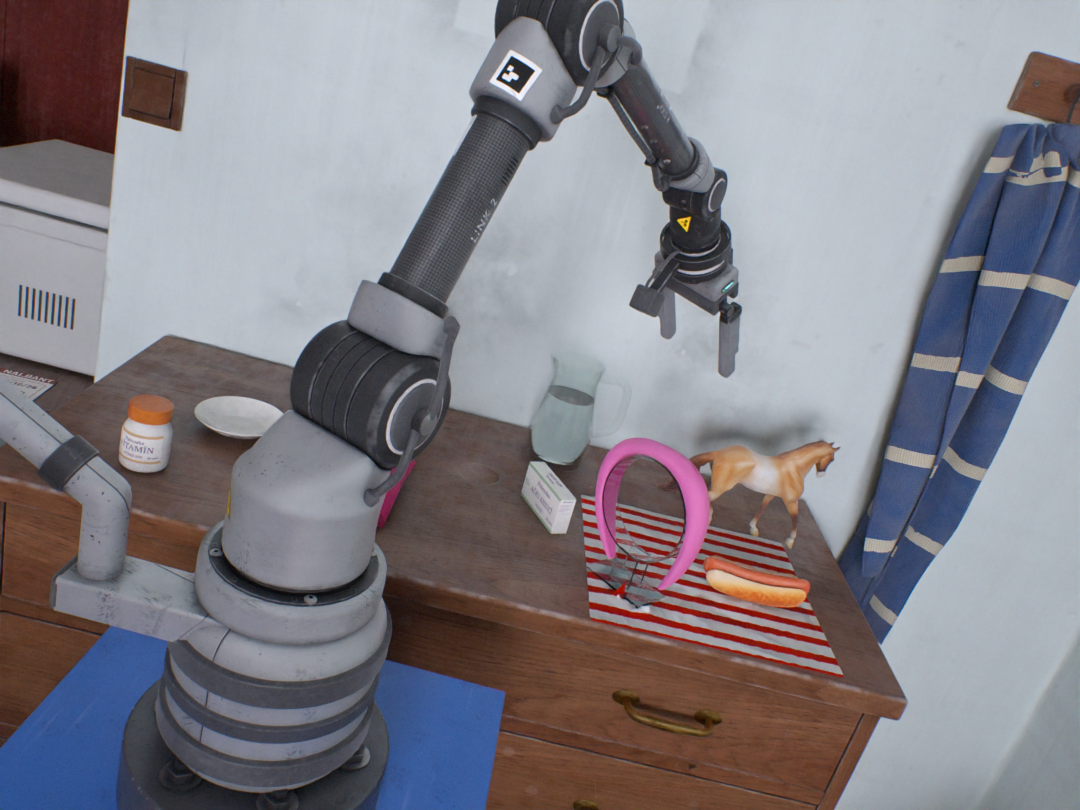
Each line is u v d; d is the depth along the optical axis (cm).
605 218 129.5
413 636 99.7
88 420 107.5
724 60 121.3
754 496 138.7
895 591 142.8
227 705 53.4
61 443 51.6
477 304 134.7
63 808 58.1
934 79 121.3
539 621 96.2
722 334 94.8
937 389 125.7
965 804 164.9
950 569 147.7
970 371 123.0
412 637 99.7
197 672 53.0
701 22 119.7
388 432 53.2
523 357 137.4
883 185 126.4
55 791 59.1
